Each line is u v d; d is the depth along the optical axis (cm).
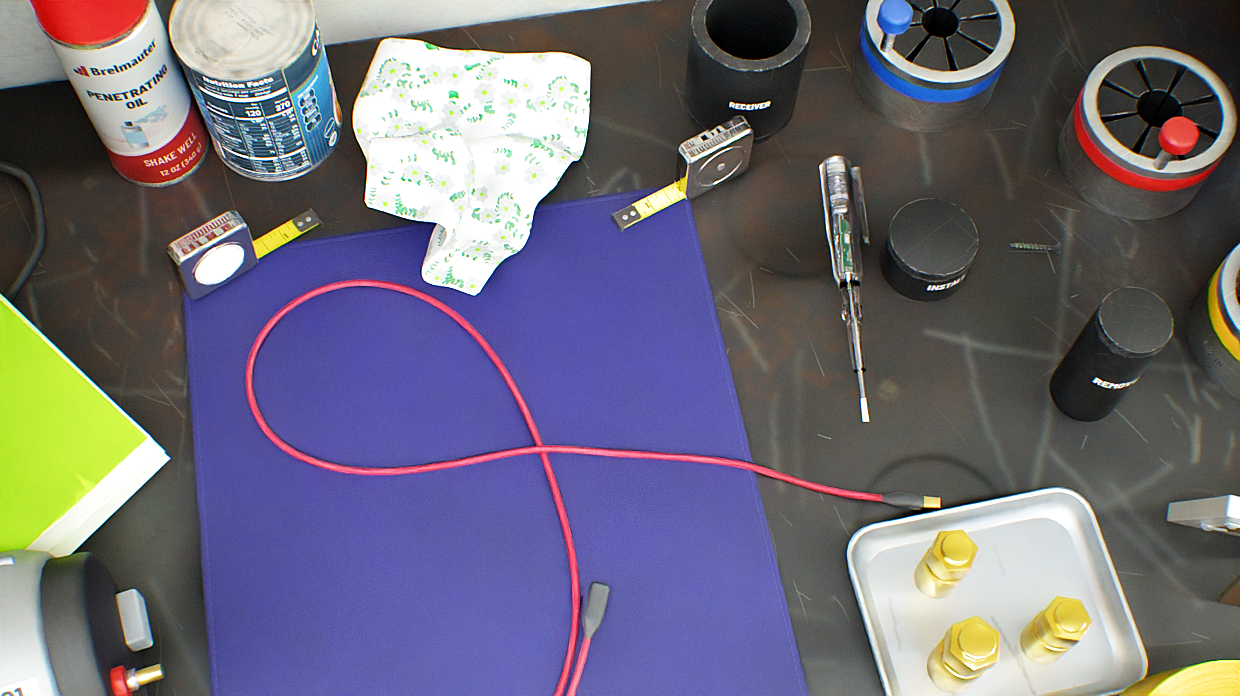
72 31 84.0
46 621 74.0
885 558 88.1
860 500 90.0
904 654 85.6
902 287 95.2
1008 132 101.4
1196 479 90.9
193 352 93.2
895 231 93.8
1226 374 92.1
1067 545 88.6
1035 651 84.2
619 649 85.6
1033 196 99.3
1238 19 105.8
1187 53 104.5
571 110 100.1
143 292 95.2
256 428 91.1
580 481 89.9
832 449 91.4
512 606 86.6
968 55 97.1
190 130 96.3
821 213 98.5
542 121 100.4
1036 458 91.3
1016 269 96.9
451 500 89.3
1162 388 93.5
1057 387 91.8
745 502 89.5
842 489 90.3
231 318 94.2
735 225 98.0
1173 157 94.0
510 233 96.8
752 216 98.3
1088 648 85.9
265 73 88.9
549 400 92.2
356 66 102.9
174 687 84.6
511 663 85.2
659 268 96.2
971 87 97.1
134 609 81.2
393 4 102.1
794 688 84.8
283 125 93.8
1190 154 94.1
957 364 93.9
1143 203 96.7
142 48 87.4
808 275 96.5
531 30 104.5
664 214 98.0
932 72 96.4
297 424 91.2
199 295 94.0
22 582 74.9
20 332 89.1
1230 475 91.0
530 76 100.9
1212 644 86.6
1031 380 93.6
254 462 90.1
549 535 88.5
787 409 92.5
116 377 92.7
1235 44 104.9
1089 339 85.9
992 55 97.0
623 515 89.1
